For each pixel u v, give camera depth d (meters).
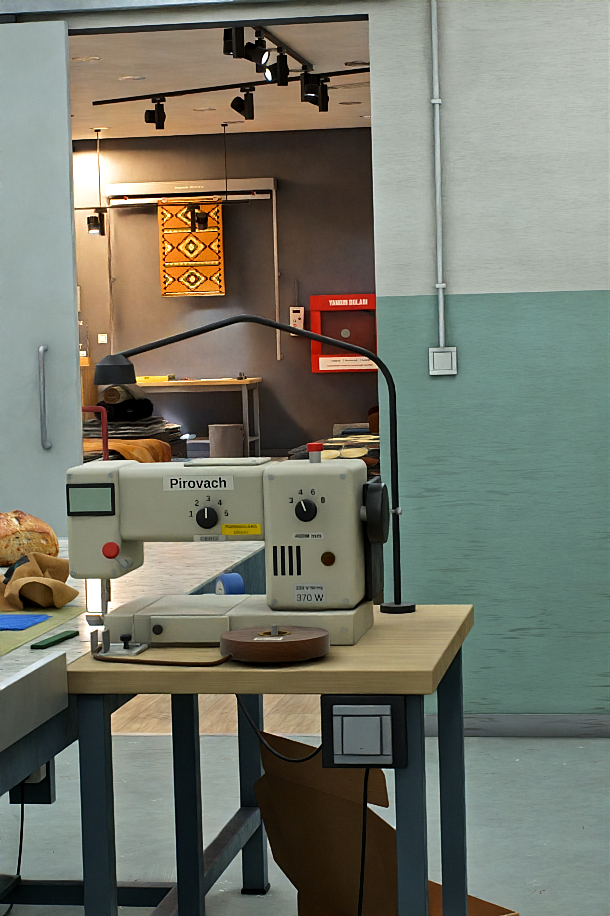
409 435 6.418
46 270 6.511
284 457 19.475
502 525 6.391
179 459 13.623
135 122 18.150
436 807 5.540
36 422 6.551
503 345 6.352
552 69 6.270
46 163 6.488
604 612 6.359
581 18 6.246
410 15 6.328
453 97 6.324
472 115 6.318
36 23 6.462
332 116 18.111
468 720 6.442
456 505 6.409
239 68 14.434
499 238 6.331
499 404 6.366
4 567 4.328
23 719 2.802
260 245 19.468
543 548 6.375
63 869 5.018
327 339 3.457
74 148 19.678
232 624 3.198
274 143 19.379
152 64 14.070
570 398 6.330
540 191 6.301
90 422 15.249
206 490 3.226
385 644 3.179
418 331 6.391
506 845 5.126
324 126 19.047
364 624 3.277
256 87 15.657
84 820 3.059
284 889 4.788
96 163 19.667
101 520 3.246
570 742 6.321
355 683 2.959
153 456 12.620
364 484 3.282
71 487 3.246
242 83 15.337
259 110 17.405
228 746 6.405
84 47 13.101
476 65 6.306
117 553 3.148
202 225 18.613
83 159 19.685
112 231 19.688
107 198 19.523
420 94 6.339
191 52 13.495
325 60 14.119
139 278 19.677
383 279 6.397
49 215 6.498
